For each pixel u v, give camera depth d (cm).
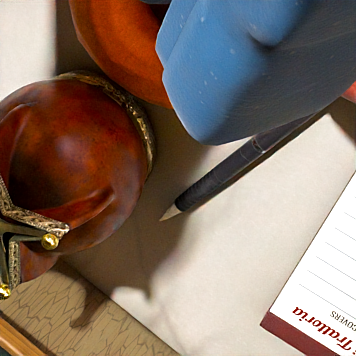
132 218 51.1
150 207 50.1
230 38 6.8
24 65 49.1
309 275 46.8
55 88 43.3
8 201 40.6
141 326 54.4
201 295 51.7
